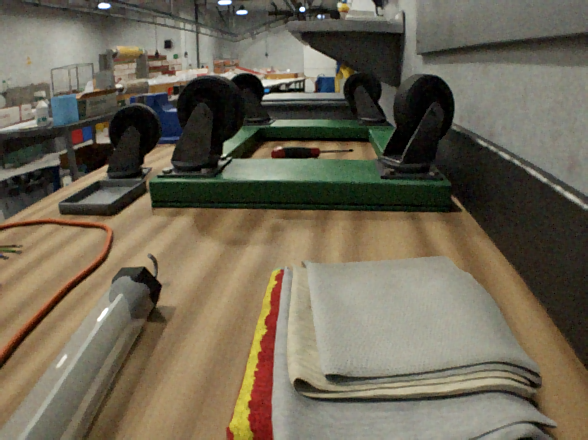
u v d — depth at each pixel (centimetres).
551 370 20.7
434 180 48.0
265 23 1553.0
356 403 18.0
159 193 50.9
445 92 49.7
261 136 95.6
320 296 25.2
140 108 62.7
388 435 15.9
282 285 28.2
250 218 47.4
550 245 26.7
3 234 43.1
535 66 31.3
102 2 576.4
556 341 23.3
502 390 17.9
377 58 109.7
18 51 812.7
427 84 47.9
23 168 500.6
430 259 35.8
